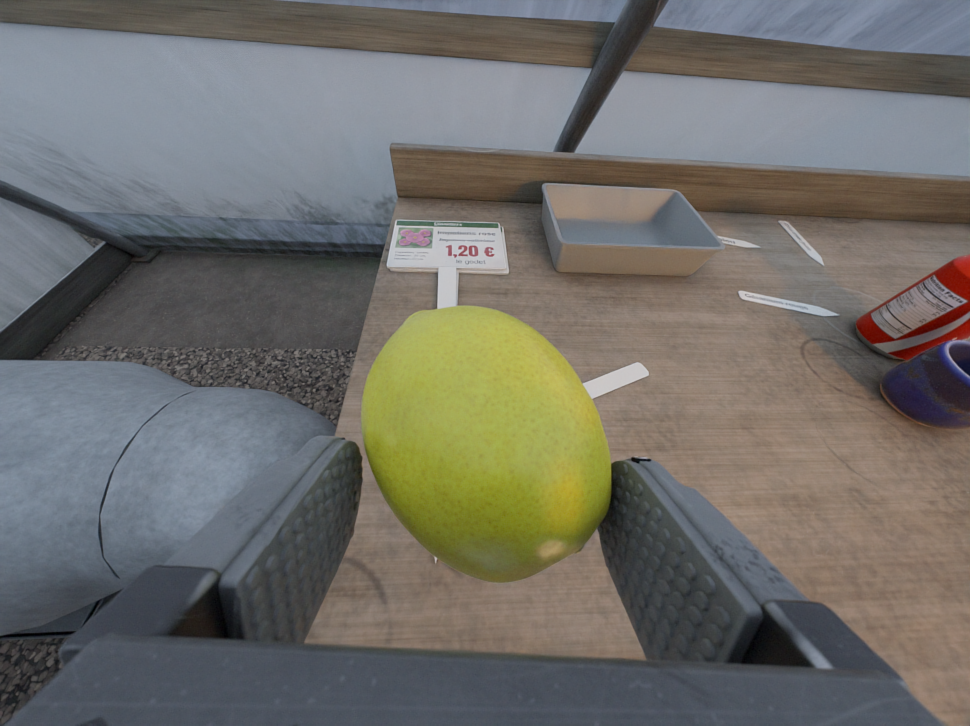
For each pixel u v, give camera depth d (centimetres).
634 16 48.7
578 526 7.5
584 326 33.7
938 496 24.9
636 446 25.8
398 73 67.4
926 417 27.4
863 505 24.1
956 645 19.3
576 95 72.8
